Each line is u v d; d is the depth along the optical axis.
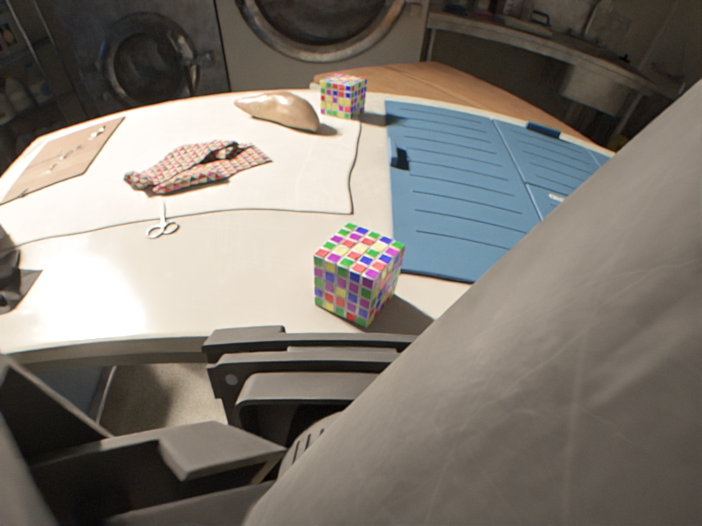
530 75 1.130
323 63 0.859
